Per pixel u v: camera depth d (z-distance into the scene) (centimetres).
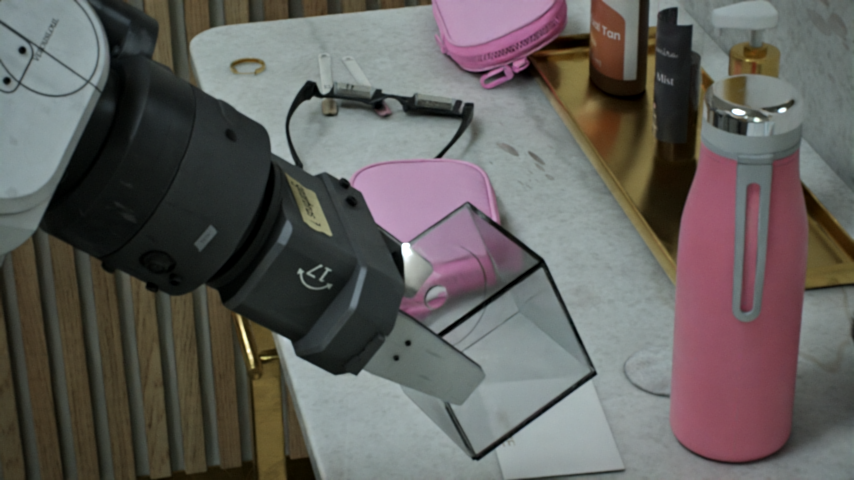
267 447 185.5
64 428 242.2
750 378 108.6
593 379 119.8
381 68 161.9
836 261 131.7
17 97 76.5
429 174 137.5
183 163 82.5
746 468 111.4
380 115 153.5
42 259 230.6
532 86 158.3
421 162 140.1
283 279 85.8
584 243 135.0
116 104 82.4
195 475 249.5
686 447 112.8
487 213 132.5
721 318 107.0
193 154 82.8
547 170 145.0
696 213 106.1
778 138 102.7
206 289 235.6
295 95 157.5
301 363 122.0
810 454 112.5
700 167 105.8
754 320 106.7
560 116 151.9
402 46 165.9
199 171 82.9
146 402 240.9
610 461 111.9
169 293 86.9
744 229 104.1
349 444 114.1
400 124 152.4
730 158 103.4
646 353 121.6
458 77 160.1
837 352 122.1
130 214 82.2
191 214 83.0
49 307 233.8
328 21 171.1
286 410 247.5
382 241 90.6
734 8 125.7
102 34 79.8
